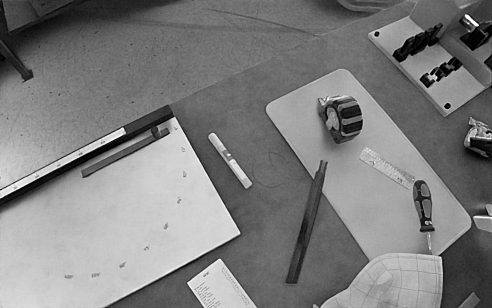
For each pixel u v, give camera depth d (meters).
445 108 0.648
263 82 0.701
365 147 0.622
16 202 0.574
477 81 0.682
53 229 0.550
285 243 0.544
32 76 1.818
